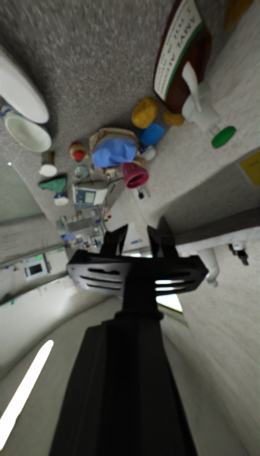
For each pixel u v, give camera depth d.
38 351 1.512
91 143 0.312
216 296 0.433
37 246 1.767
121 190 0.839
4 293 1.656
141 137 0.392
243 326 0.374
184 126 0.380
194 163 0.408
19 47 0.156
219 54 0.247
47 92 0.183
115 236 0.124
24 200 1.447
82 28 0.158
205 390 0.667
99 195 0.623
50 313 1.827
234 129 0.148
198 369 0.670
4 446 0.988
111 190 0.763
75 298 2.187
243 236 0.180
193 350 0.657
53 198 0.545
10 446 0.965
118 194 0.888
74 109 0.218
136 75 0.206
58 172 0.398
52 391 1.032
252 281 0.313
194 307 0.563
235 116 0.260
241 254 0.219
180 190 0.506
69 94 0.193
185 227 0.533
